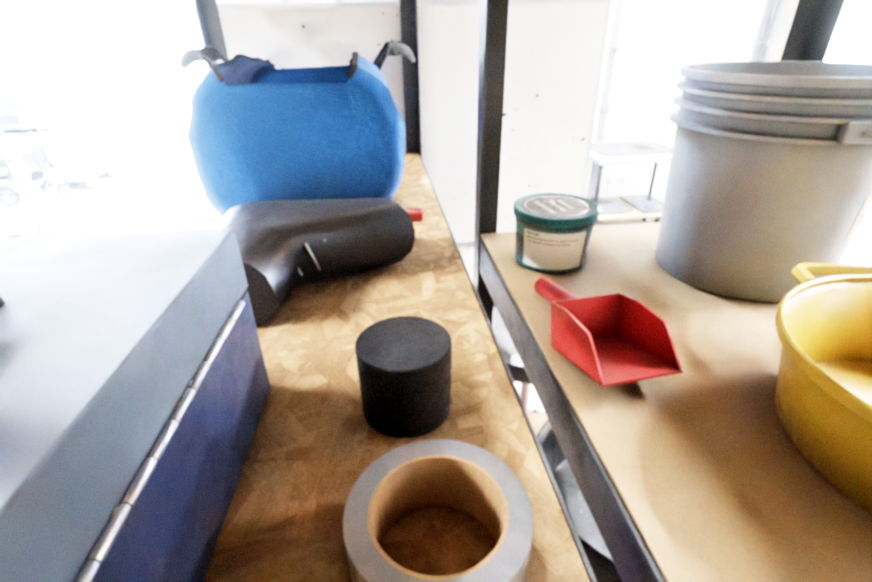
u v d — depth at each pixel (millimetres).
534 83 1219
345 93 679
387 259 633
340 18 1099
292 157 711
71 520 178
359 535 257
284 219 575
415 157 1210
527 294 582
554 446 817
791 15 4152
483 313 549
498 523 290
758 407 404
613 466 353
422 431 381
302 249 575
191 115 673
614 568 602
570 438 410
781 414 380
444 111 1226
